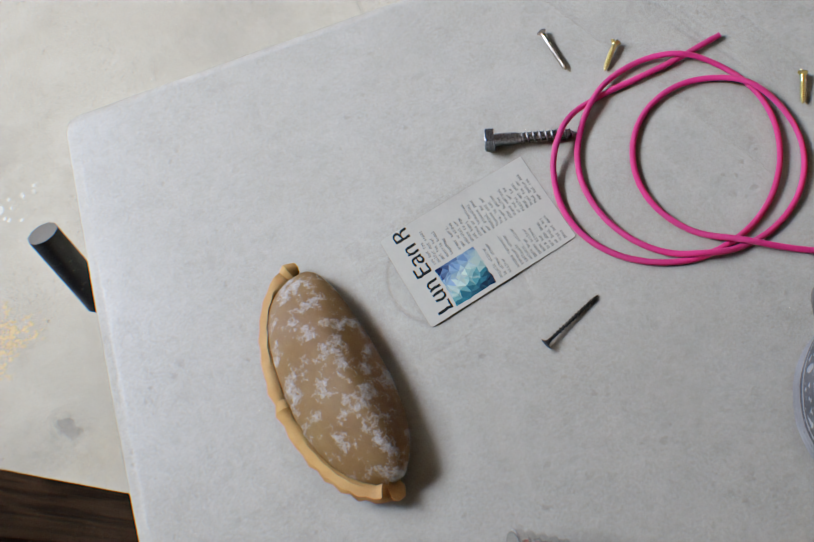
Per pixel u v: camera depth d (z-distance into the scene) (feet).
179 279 2.120
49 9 5.836
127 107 2.306
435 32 2.357
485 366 2.014
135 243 2.159
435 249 2.120
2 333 4.991
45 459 4.712
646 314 2.047
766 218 2.125
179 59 5.644
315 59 2.339
